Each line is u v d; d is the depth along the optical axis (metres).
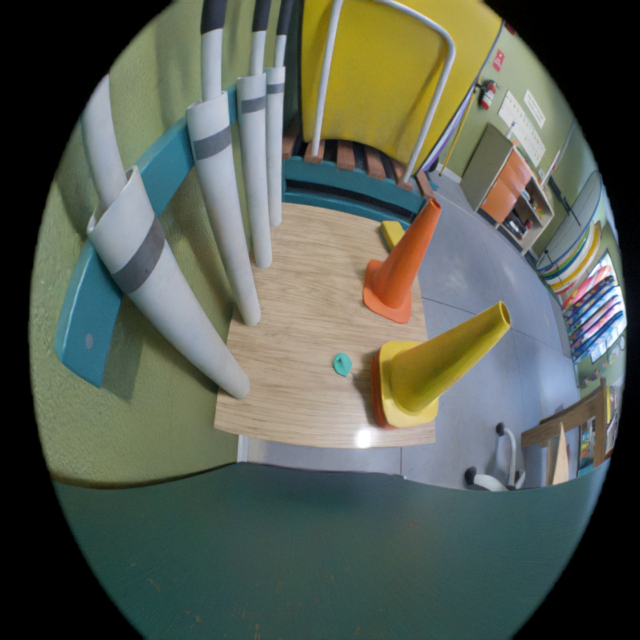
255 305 0.350
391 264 0.389
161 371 0.174
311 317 0.416
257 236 0.361
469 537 0.089
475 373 0.832
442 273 1.026
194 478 0.208
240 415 0.325
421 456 0.654
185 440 0.225
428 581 0.062
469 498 0.171
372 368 0.394
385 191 0.567
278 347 0.382
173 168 0.106
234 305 0.435
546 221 1.111
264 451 0.583
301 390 0.362
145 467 0.122
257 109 0.177
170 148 0.092
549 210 0.999
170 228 0.162
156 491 0.111
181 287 0.114
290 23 0.226
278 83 0.214
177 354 0.212
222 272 0.343
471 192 1.559
